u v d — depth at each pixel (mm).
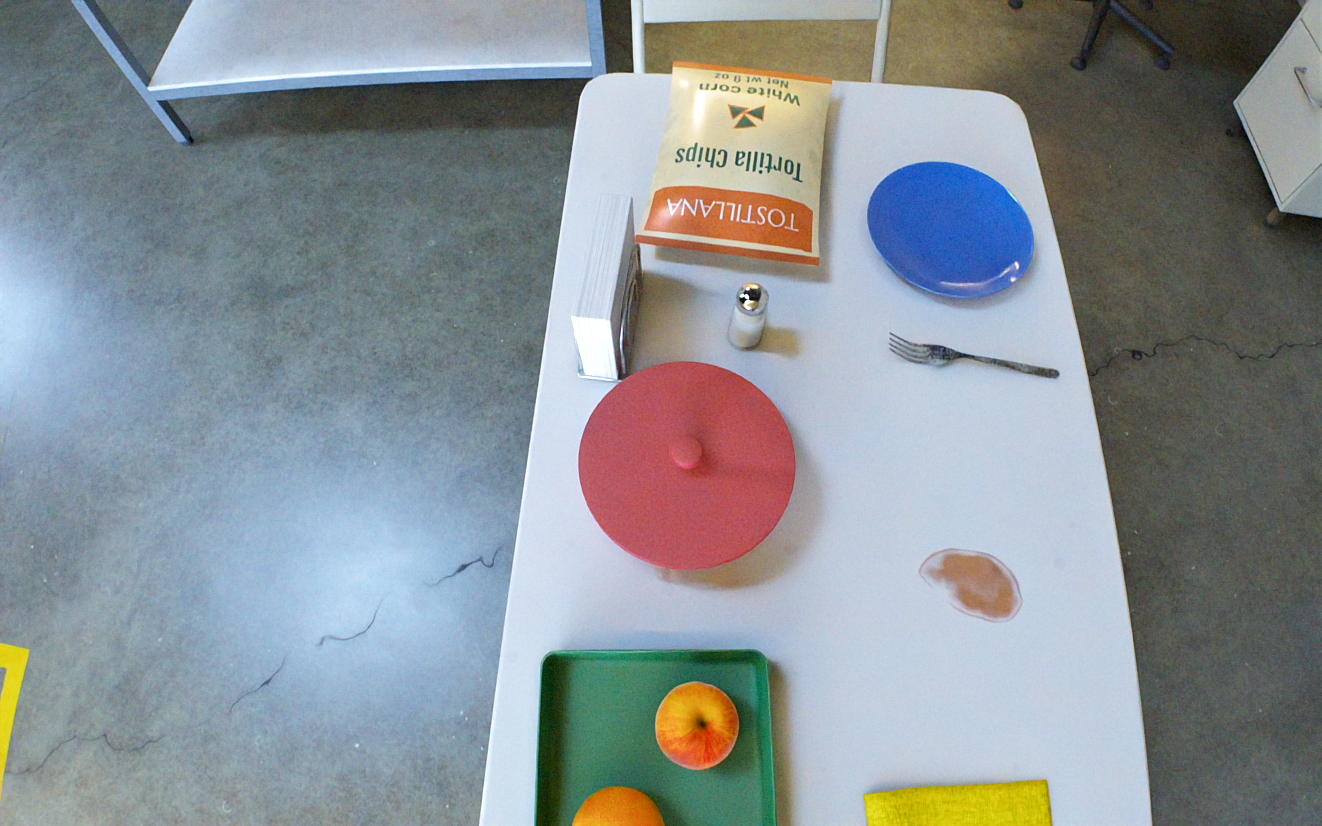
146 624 1374
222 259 1752
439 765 1262
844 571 667
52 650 1350
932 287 774
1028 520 681
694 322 784
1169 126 1872
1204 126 1873
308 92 1996
